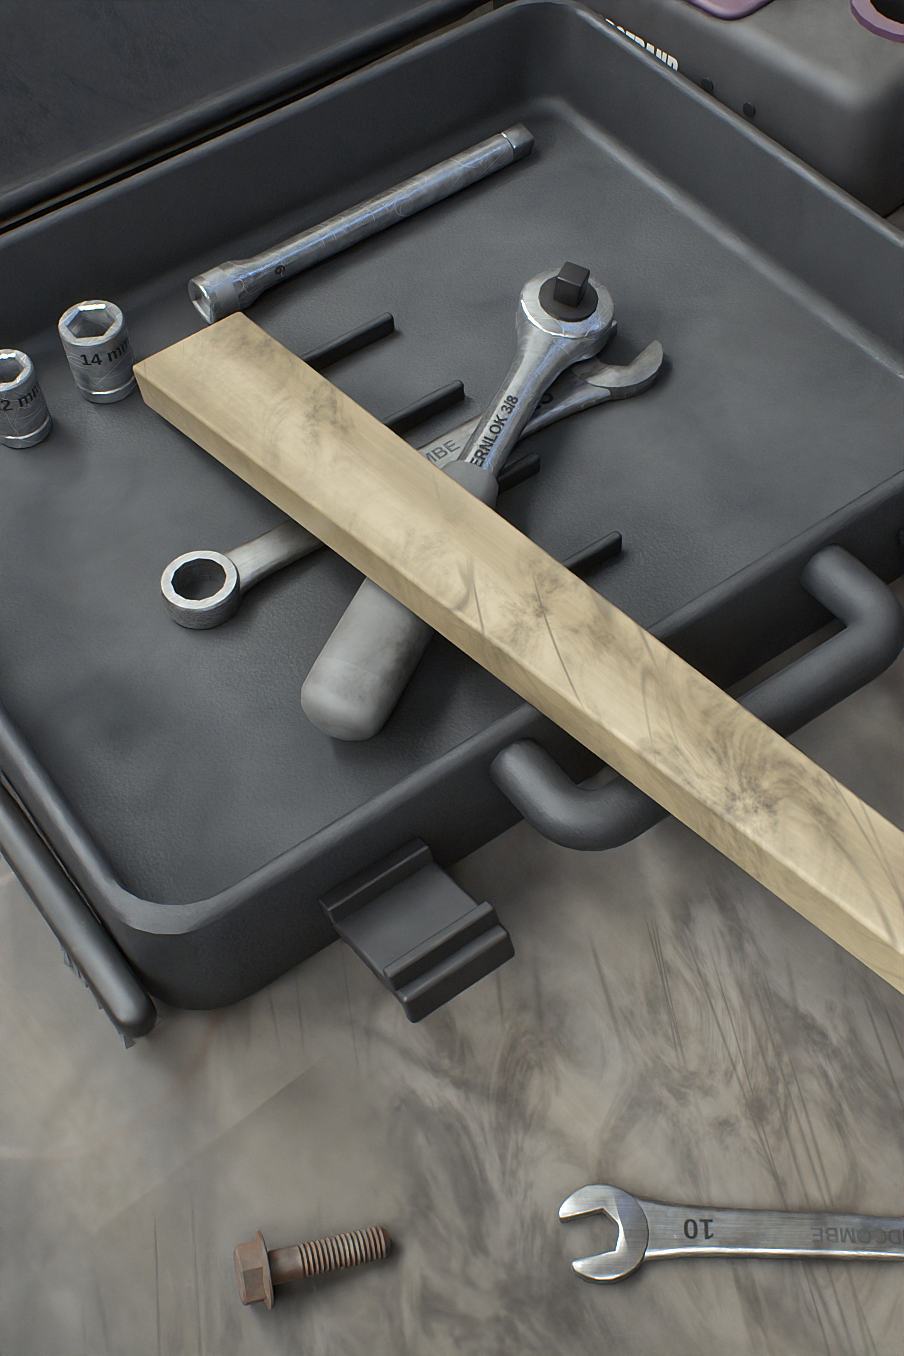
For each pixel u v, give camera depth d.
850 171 0.589
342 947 0.454
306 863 0.412
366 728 0.467
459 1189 0.413
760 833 0.372
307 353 0.573
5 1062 0.439
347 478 0.491
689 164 0.609
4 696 0.502
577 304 0.554
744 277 0.596
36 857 0.451
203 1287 0.402
